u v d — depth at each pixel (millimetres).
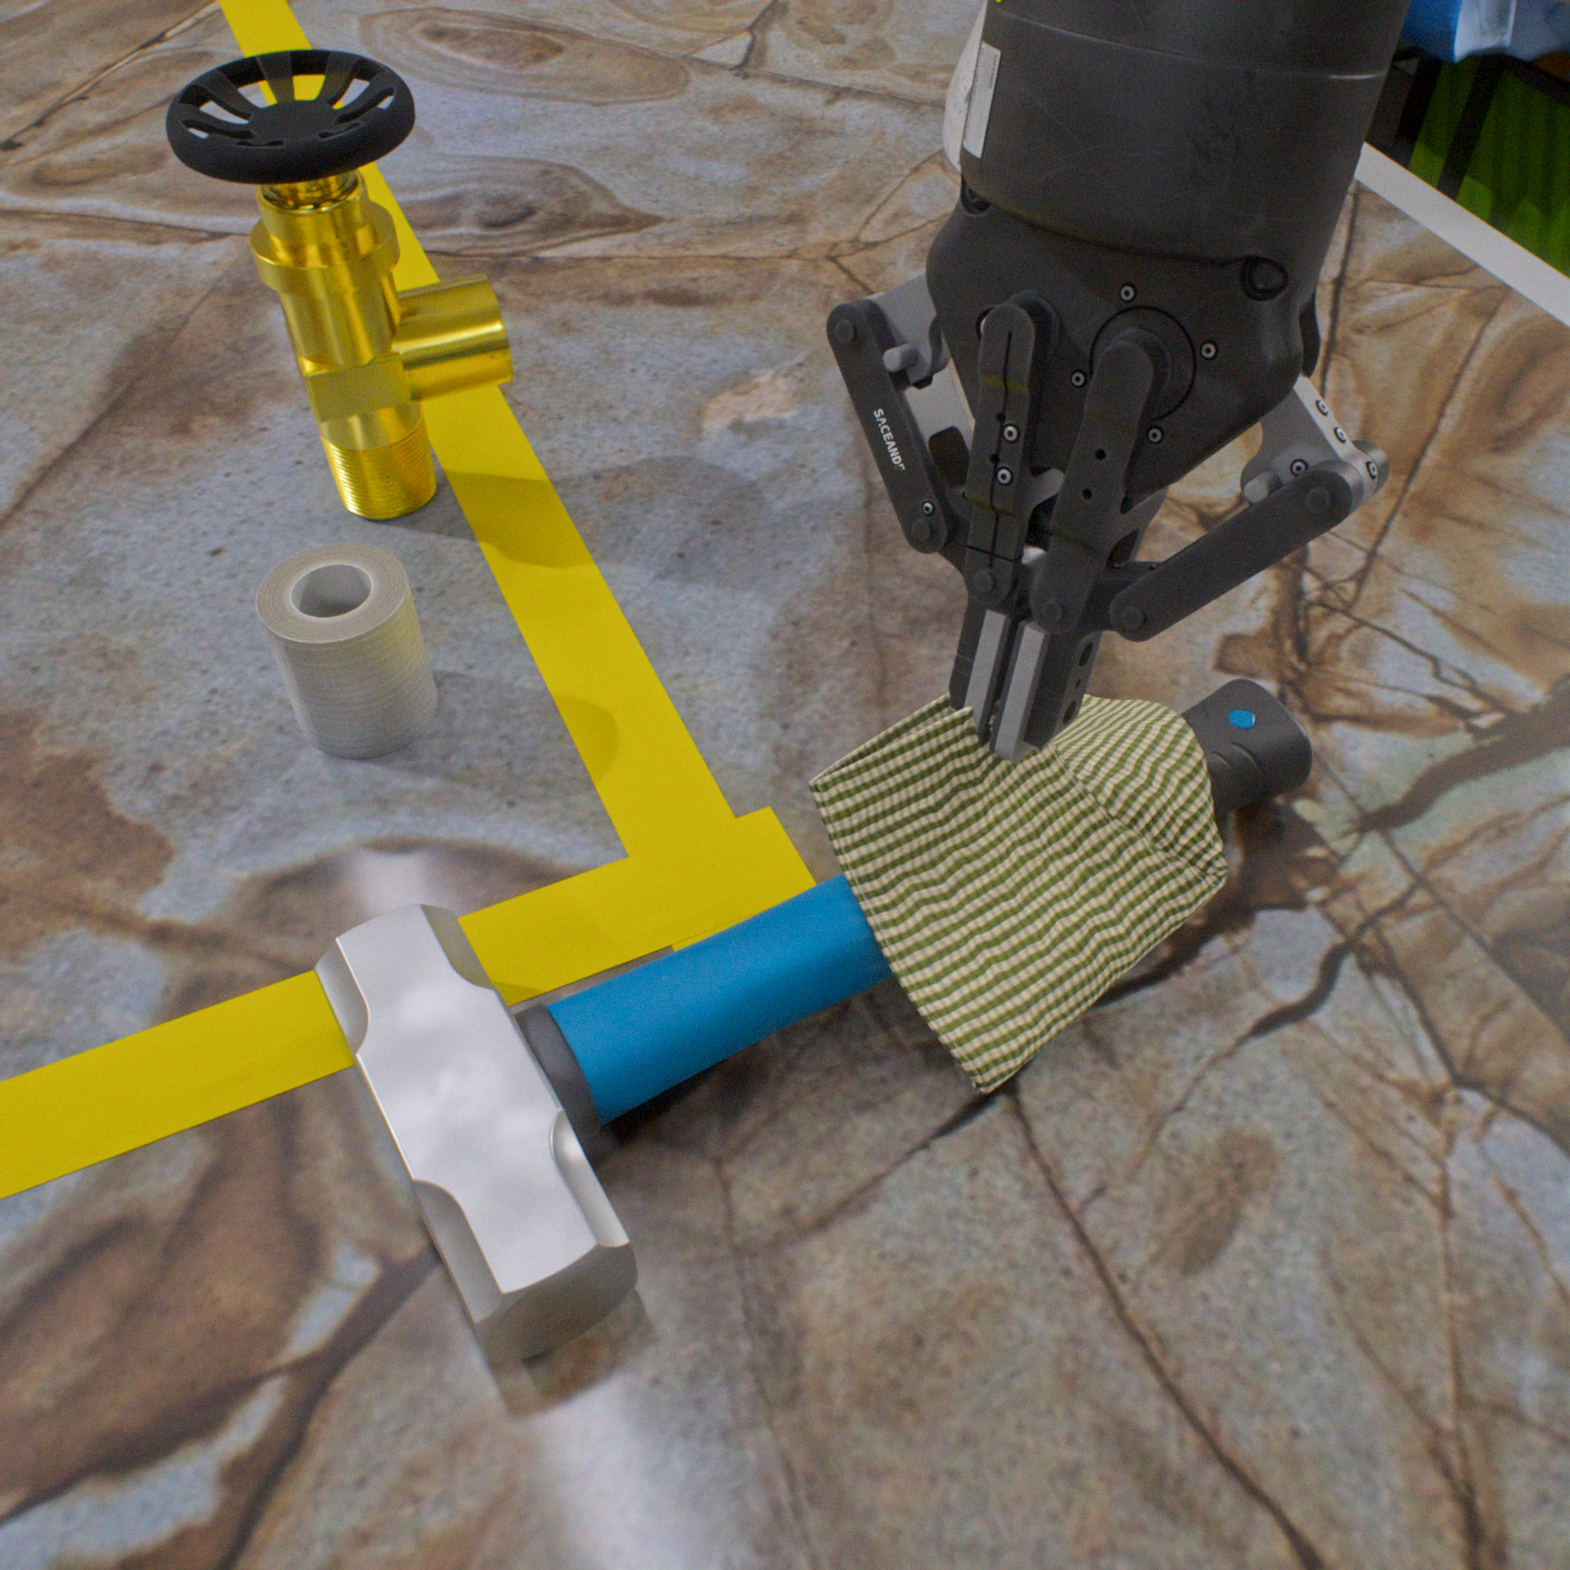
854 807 358
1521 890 409
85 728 449
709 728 449
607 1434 316
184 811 428
